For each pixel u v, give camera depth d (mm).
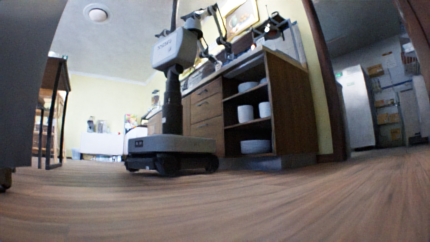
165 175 1029
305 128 1453
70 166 1523
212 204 394
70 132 4858
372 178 454
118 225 240
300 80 1557
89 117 5274
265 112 1446
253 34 2145
